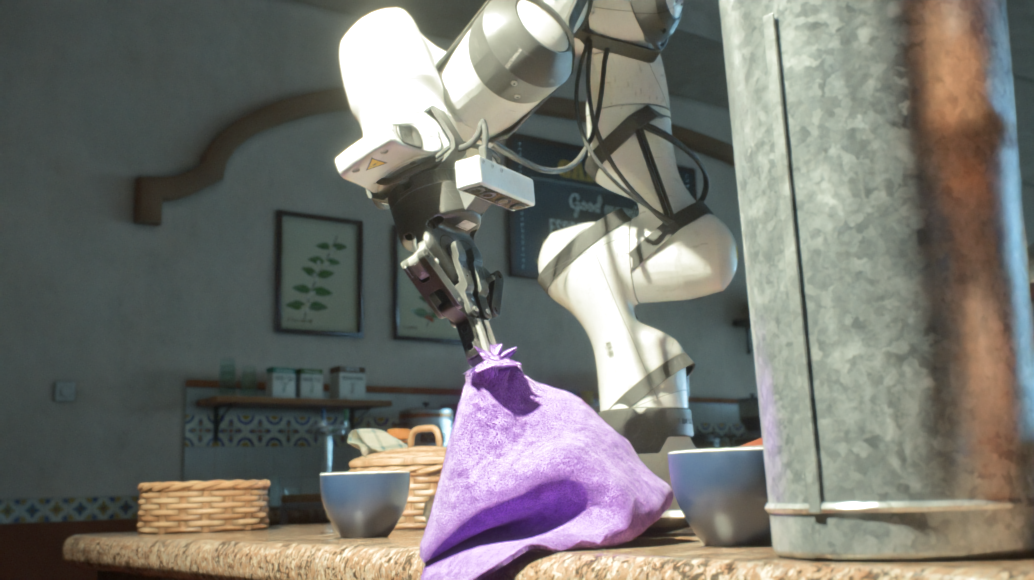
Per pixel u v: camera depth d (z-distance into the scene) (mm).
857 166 663
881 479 635
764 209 706
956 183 656
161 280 5449
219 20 5861
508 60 1033
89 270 5255
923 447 631
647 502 898
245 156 5819
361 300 6058
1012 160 687
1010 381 649
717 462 826
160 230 5488
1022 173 10075
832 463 651
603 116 1473
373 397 6011
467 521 908
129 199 5423
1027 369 663
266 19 6025
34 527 4930
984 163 666
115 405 5222
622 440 950
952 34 672
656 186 1424
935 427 632
